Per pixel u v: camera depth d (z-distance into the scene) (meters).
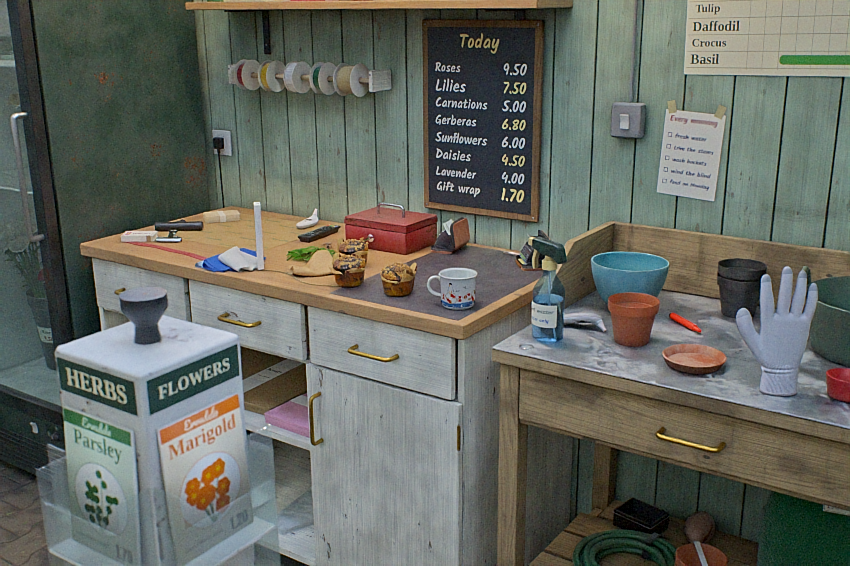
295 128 3.029
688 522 2.430
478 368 2.175
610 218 2.478
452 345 2.103
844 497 1.692
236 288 2.446
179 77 3.084
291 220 3.052
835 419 1.674
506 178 2.607
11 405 3.150
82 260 2.888
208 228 2.957
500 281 2.369
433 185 2.754
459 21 2.568
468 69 2.589
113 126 2.903
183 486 0.778
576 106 2.452
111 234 2.962
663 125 2.332
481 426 2.234
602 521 2.552
